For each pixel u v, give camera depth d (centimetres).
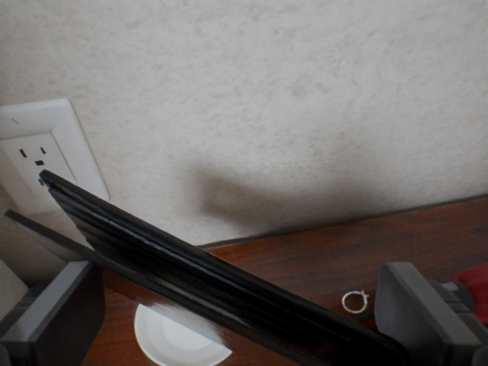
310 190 40.4
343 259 39.8
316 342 11.9
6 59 23.3
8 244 36.9
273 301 11.2
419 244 40.9
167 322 35.0
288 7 24.5
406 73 30.7
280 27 25.4
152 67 25.7
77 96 26.2
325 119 32.8
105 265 10.5
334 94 30.9
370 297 37.0
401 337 9.8
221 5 23.5
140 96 27.3
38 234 11.3
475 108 35.8
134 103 27.6
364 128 34.7
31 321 8.4
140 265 14.6
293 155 35.5
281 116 31.5
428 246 40.8
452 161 41.7
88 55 24.2
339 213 45.1
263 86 28.8
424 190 45.1
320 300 36.9
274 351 9.4
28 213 33.3
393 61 29.5
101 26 23.0
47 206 33.1
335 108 32.1
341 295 37.2
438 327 8.2
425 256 40.0
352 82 30.3
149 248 11.9
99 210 11.8
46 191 31.5
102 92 26.4
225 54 26.1
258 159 35.0
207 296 13.5
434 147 39.1
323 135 34.3
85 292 10.3
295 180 38.5
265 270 39.0
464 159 41.9
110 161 31.4
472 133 38.6
